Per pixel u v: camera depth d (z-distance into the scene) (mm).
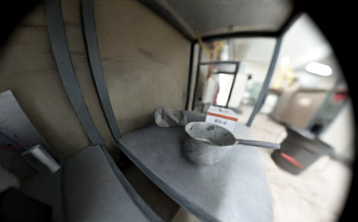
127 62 286
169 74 501
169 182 187
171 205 300
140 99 422
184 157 258
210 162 209
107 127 344
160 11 205
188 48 519
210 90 921
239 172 197
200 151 204
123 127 411
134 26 221
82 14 85
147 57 338
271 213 98
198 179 191
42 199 89
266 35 195
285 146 358
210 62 621
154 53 353
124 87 330
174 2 168
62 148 222
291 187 259
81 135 267
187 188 174
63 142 221
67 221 84
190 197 156
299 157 267
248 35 250
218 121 416
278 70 2824
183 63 556
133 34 238
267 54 2355
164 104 591
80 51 157
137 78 356
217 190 164
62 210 90
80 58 168
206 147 188
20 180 92
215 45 580
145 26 247
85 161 208
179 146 306
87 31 117
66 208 100
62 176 155
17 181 83
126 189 162
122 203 129
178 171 214
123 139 348
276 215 189
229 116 371
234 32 282
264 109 3190
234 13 163
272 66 256
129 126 437
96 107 277
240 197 142
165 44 368
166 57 419
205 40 407
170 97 611
